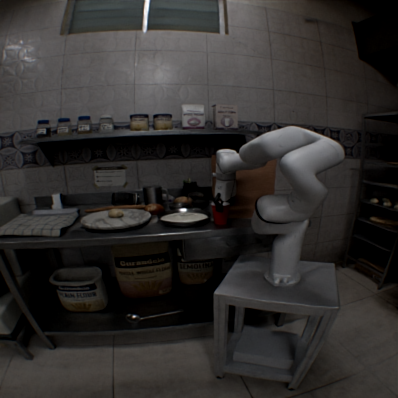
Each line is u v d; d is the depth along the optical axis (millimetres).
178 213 1208
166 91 1438
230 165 839
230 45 1416
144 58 1334
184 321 1211
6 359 880
